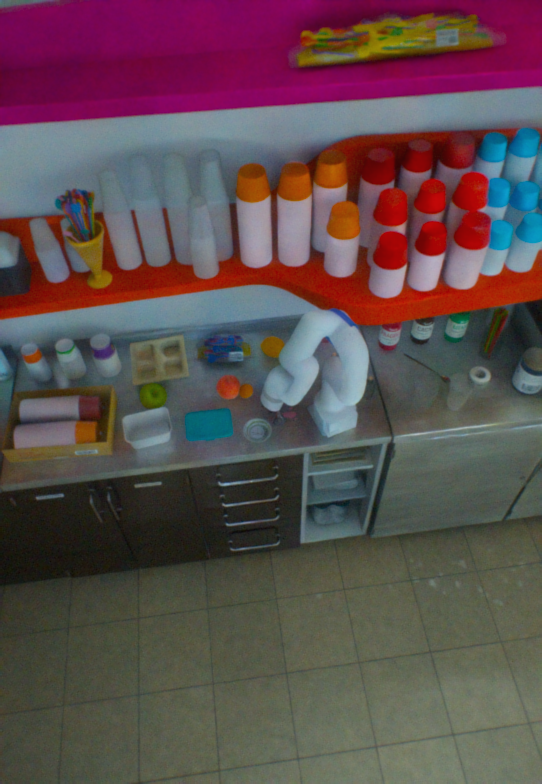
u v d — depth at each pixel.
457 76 1.409
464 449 2.187
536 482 2.481
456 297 1.808
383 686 2.466
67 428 1.990
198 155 1.772
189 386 2.205
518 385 2.129
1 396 2.200
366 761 2.313
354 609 2.652
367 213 1.836
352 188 1.873
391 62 1.450
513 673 2.483
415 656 2.531
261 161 1.814
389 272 1.719
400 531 2.692
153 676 2.511
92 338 2.156
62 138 1.680
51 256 1.926
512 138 1.808
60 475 2.000
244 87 1.398
